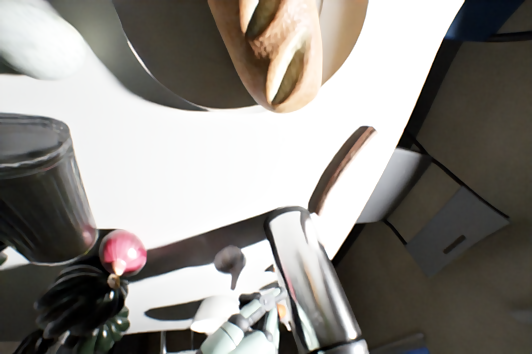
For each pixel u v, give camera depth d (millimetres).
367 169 320
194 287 451
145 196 257
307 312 216
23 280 312
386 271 1509
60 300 236
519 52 718
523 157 713
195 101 181
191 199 278
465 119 903
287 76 146
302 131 250
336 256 2249
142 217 279
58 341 393
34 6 110
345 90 227
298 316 220
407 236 1323
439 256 767
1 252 219
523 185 717
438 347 1049
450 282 990
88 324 247
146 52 146
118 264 240
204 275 421
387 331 1436
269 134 243
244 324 180
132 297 439
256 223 341
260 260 425
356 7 157
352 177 324
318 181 311
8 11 103
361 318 1775
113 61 155
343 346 189
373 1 169
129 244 259
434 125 1090
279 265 275
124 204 257
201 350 156
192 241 337
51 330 233
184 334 2818
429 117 1117
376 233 1640
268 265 448
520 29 719
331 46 180
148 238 310
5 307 351
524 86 706
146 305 483
